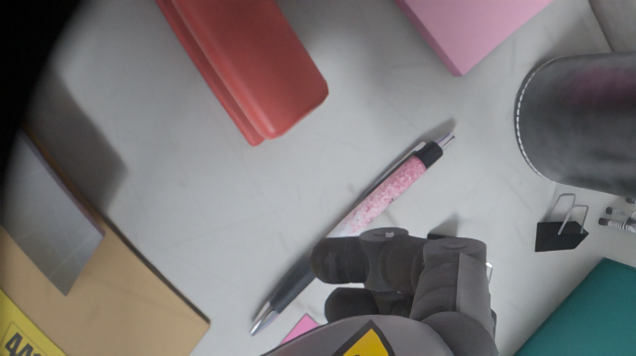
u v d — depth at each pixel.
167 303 0.180
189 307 0.189
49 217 0.119
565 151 0.251
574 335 0.318
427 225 0.264
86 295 0.150
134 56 0.136
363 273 0.141
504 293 0.311
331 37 0.195
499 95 0.265
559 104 0.242
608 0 0.281
